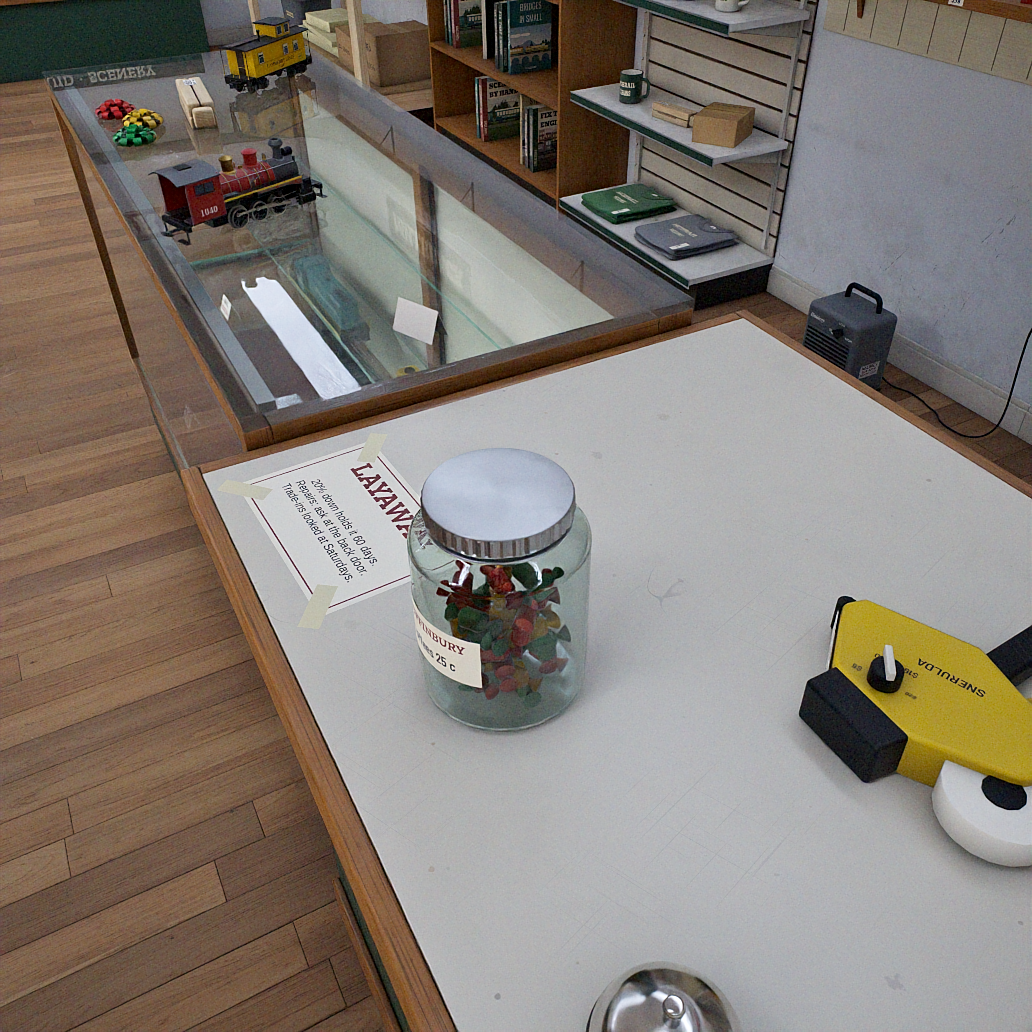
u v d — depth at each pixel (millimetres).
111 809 1695
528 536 575
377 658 729
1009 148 2352
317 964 1473
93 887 1580
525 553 584
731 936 556
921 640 679
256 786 1727
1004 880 582
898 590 780
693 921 563
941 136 2508
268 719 1846
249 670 1946
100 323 3150
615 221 3434
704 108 2976
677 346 1105
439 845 604
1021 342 2481
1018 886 579
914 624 692
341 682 711
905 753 625
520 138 3969
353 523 857
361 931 1317
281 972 1465
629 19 3462
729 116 2909
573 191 3746
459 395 1027
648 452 939
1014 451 2510
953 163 2500
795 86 2882
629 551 823
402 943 554
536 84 3768
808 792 631
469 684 640
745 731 670
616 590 784
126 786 1732
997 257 2469
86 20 5454
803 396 1016
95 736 1821
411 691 703
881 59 2602
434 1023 520
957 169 2495
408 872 589
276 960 1480
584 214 3528
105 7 5463
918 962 543
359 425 983
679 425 976
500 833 610
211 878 1588
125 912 1545
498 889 580
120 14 5514
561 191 3720
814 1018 520
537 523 584
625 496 884
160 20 5621
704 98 3260
